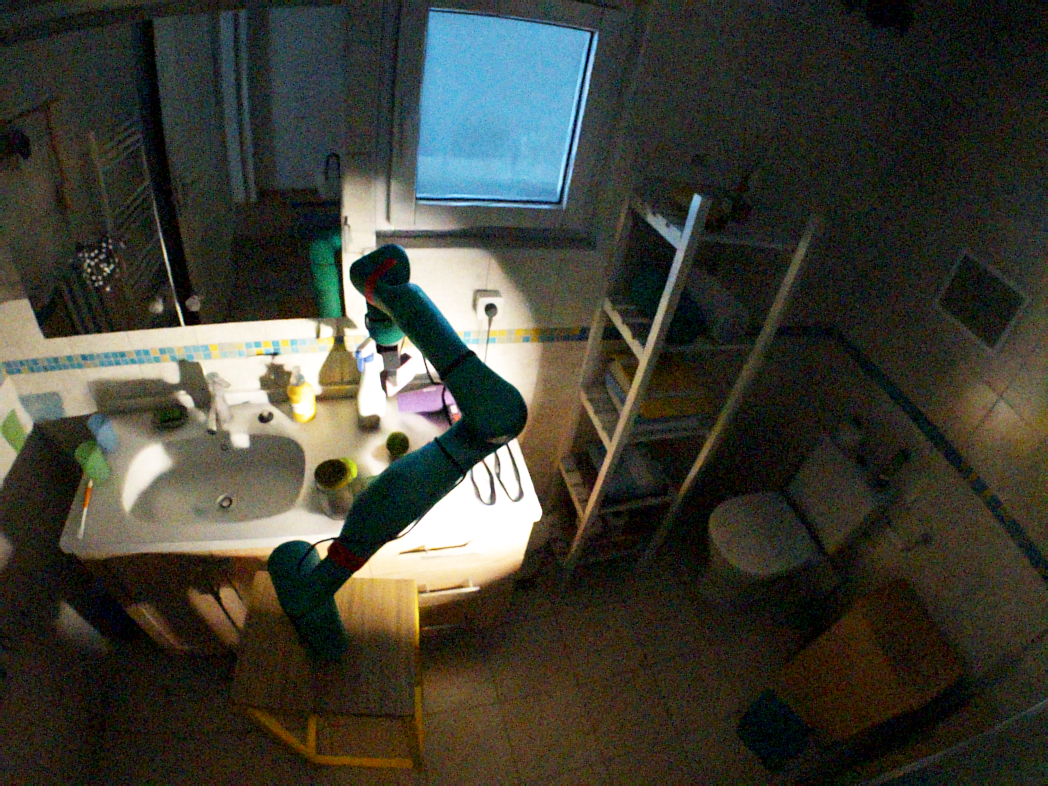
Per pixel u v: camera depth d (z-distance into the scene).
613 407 1.616
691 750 1.538
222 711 1.391
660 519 2.372
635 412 1.378
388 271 0.806
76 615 1.276
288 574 0.708
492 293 1.388
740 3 0.999
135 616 1.209
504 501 1.286
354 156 1.057
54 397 1.177
